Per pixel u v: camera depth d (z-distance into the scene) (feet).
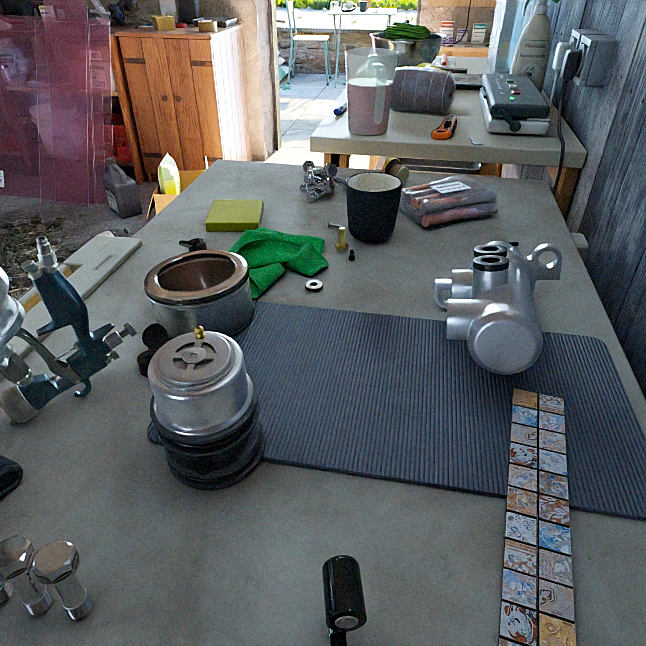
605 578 1.292
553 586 1.247
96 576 1.292
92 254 2.591
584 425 1.683
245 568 1.308
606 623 1.206
